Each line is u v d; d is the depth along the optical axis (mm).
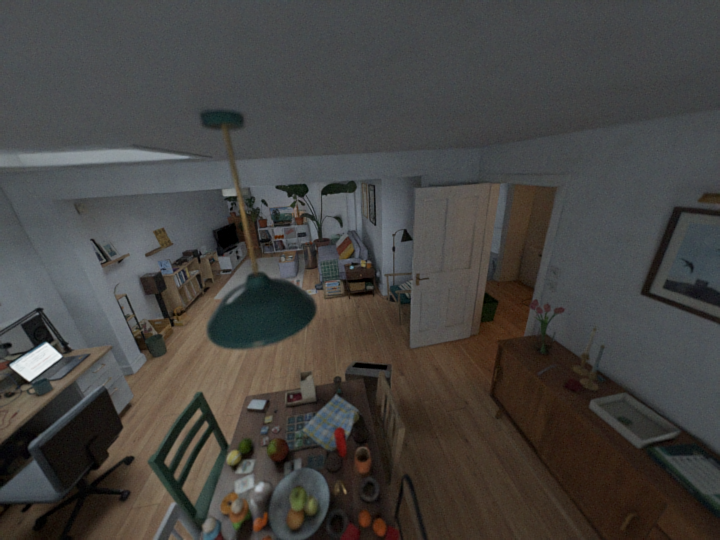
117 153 1783
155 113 636
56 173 2281
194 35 305
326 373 2909
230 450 1424
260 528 1096
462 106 766
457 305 3145
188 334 3810
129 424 2437
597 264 1677
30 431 2181
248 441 1400
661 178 1321
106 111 593
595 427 1368
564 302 1942
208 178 2461
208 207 6369
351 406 1644
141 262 3874
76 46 313
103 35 294
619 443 1285
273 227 7352
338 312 4156
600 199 1619
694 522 997
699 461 1159
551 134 1819
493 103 752
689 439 1284
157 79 428
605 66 497
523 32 346
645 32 367
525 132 1585
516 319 3686
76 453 1556
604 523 1364
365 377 1945
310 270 6033
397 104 694
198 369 3092
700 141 1175
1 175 2231
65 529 1646
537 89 631
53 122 662
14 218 2333
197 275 4954
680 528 1044
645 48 424
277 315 779
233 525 1103
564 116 1066
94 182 2345
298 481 1222
